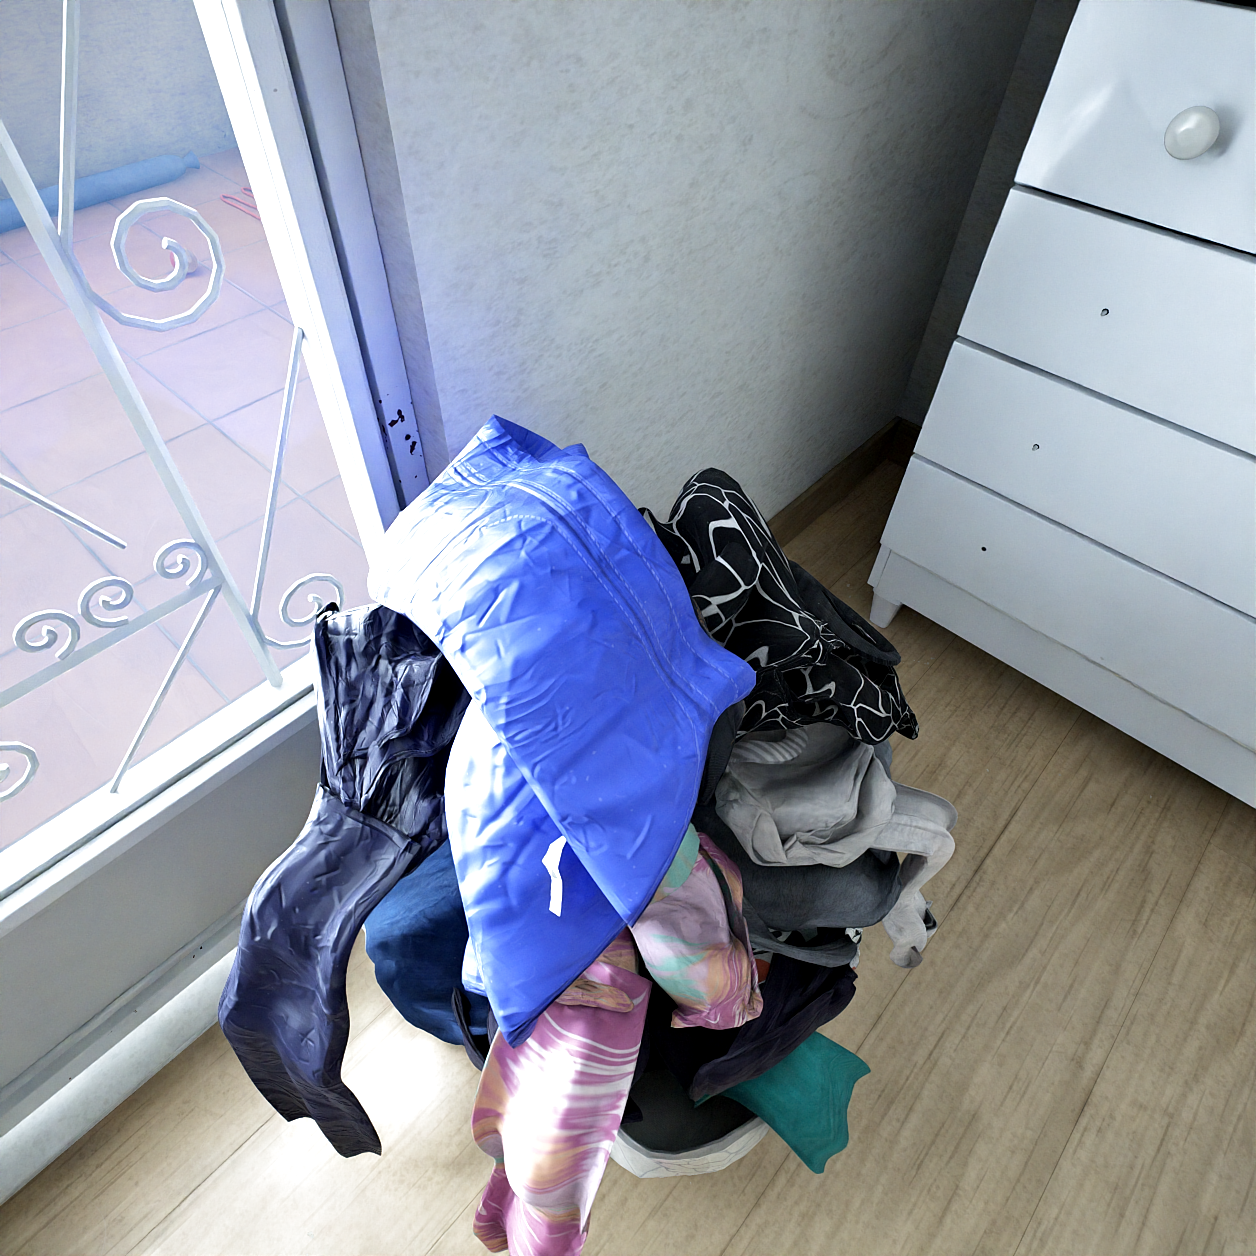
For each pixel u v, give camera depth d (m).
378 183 0.487
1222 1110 0.779
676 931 0.459
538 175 0.542
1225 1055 0.811
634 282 0.676
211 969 0.838
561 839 0.373
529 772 0.347
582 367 0.686
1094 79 0.630
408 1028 0.811
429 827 0.518
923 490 0.953
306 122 0.456
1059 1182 0.738
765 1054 0.509
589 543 0.393
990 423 0.848
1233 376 0.675
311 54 0.431
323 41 0.432
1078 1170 0.744
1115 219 0.674
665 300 0.722
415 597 0.389
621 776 0.355
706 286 0.757
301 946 0.508
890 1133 0.760
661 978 0.458
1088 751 1.044
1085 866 0.940
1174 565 0.797
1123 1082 0.793
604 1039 0.436
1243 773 0.890
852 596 1.216
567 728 0.351
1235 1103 0.783
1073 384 0.777
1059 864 0.941
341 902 0.506
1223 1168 0.748
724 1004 0.435
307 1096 0.571
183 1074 0.779
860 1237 0.708
